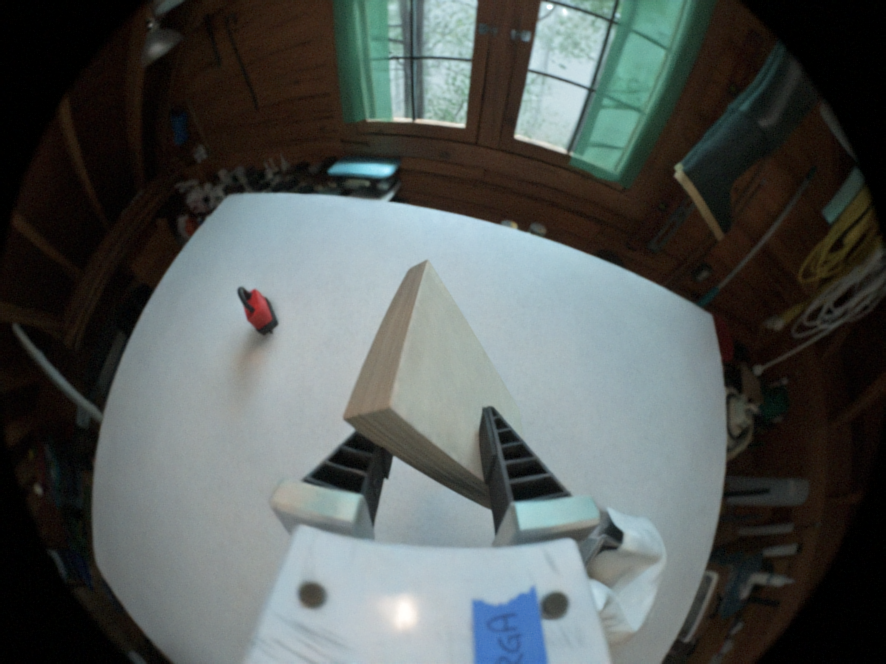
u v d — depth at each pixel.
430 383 0.098
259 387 0.325
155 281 1.160
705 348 0.382
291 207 0.495
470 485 0.113
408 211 0.483
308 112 0.817
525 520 0.058
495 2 0.314
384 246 0.440
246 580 0.194
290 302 0.386
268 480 0.271
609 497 0.275
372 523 0.074
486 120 0.747
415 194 1.198
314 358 0.349
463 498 0.281
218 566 0.192
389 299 0.393
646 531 0.205
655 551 0.171
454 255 0.435
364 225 0.463
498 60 0.516
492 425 0.105
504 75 0.563
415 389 0.086
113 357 0.902
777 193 0.323
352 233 0.454
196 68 0.413
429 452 0.089
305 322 0.372
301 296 0.392
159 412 0.283
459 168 0.999
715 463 0.279
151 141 0.719
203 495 0.241
